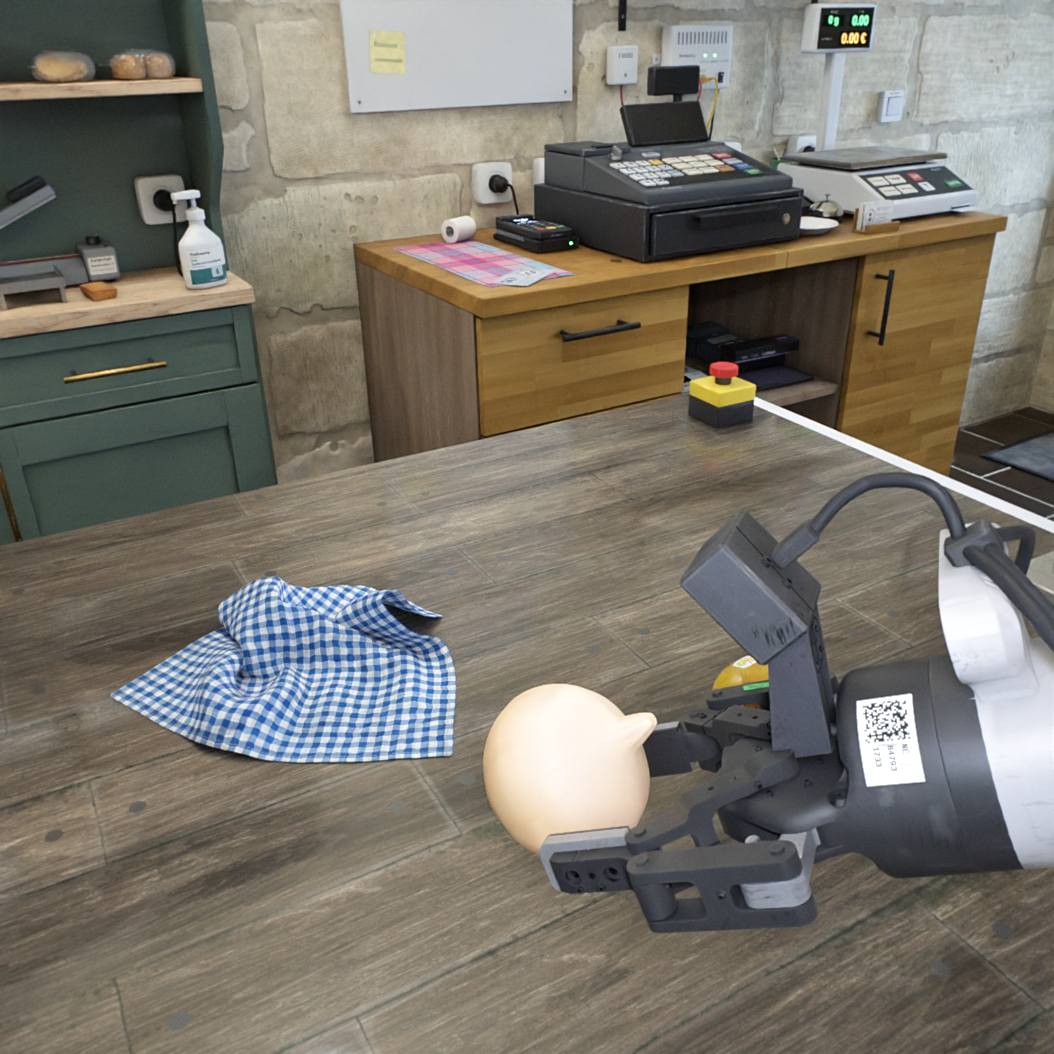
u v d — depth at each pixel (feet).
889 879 2.138
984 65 9.453
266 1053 1.796
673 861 1.070
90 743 2.598
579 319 5.860
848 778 1.069
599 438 4.485
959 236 7.244
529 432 4.567
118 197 5.994
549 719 1.267
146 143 5.958
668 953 1.976
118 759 2.538
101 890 2.147
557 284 5.678
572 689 1.331
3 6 5.341
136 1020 1.861
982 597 0.941
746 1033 1.816
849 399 7.423
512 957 1.974
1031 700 1.001
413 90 6.666
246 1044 1.813
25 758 2.548
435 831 2.289
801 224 7.122
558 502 3.882
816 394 7.332
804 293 7.481
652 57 7.539
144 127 5.919
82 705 2.747
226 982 1.933
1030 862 1.028
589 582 3.313
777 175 6.548
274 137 6.379
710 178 6.352
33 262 5.714
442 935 2.025
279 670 2.857
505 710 1.323
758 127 8.372
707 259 6.226
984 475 10.322
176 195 5.465
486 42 6.796
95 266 5.808
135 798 2.406
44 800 2.405
